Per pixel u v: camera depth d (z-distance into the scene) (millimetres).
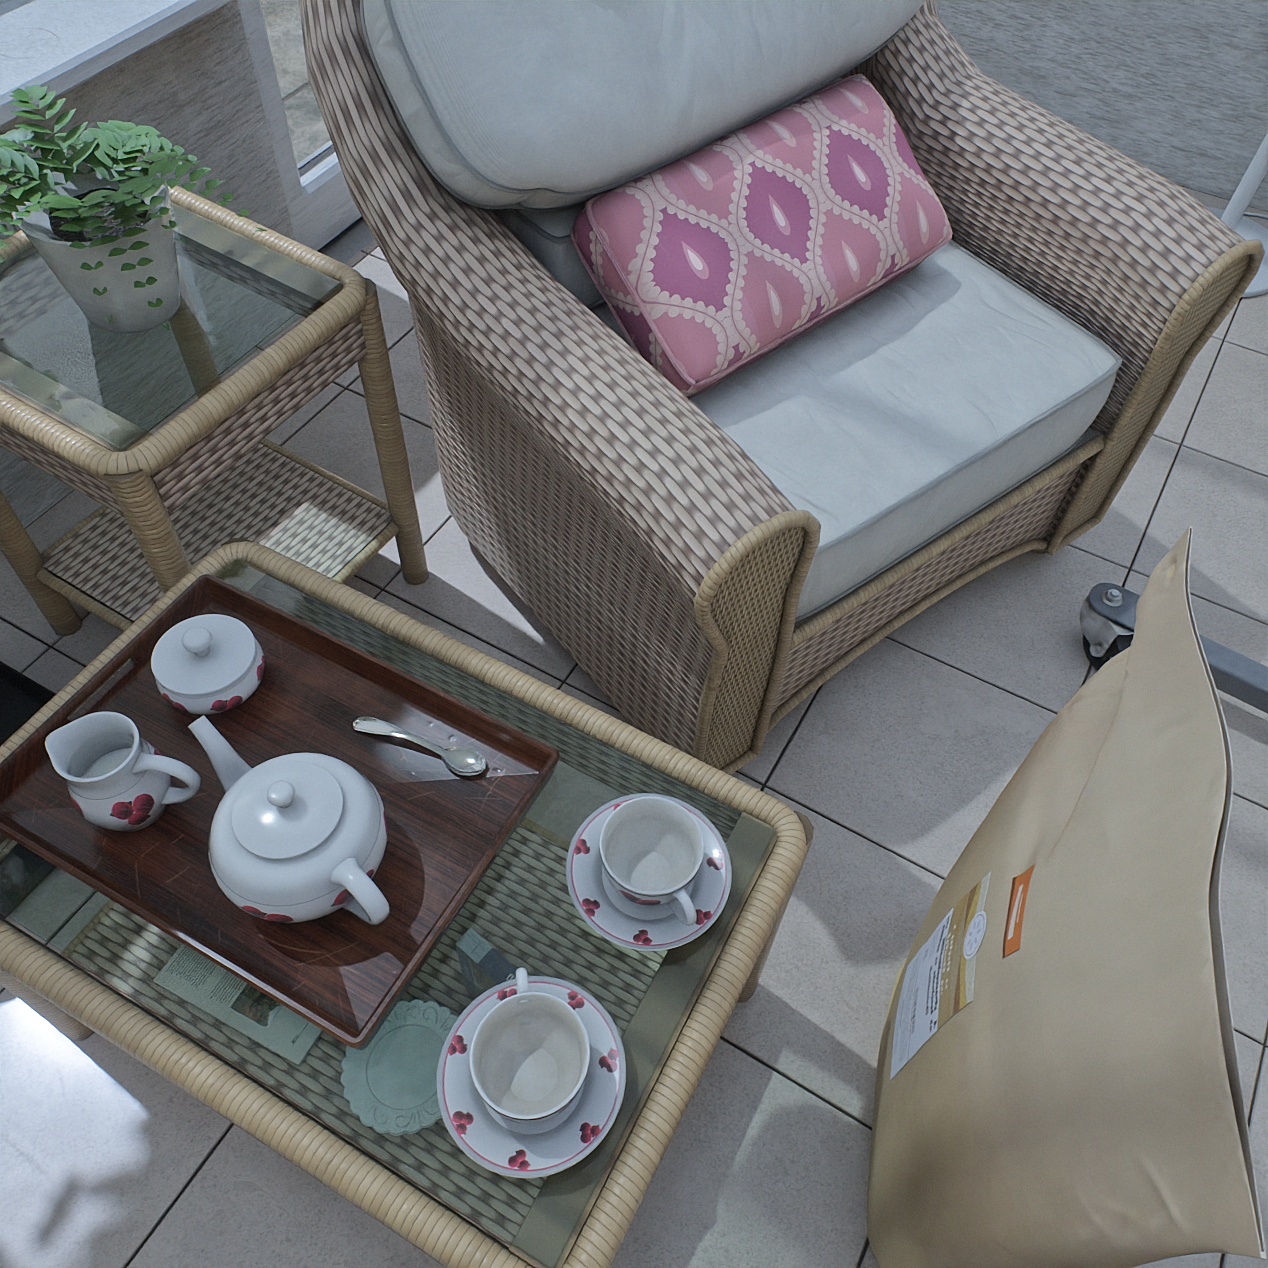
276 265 1301
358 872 857
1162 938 721
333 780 886
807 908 1417
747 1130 1259
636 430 1098
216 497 1606
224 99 1726
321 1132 838
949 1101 906
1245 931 1427
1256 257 1373
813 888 1433
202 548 1549
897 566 1368
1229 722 1615
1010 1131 804
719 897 937
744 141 1297
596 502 1208
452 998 1192
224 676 994
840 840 1475
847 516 1235
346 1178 817
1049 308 1476
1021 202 1455
